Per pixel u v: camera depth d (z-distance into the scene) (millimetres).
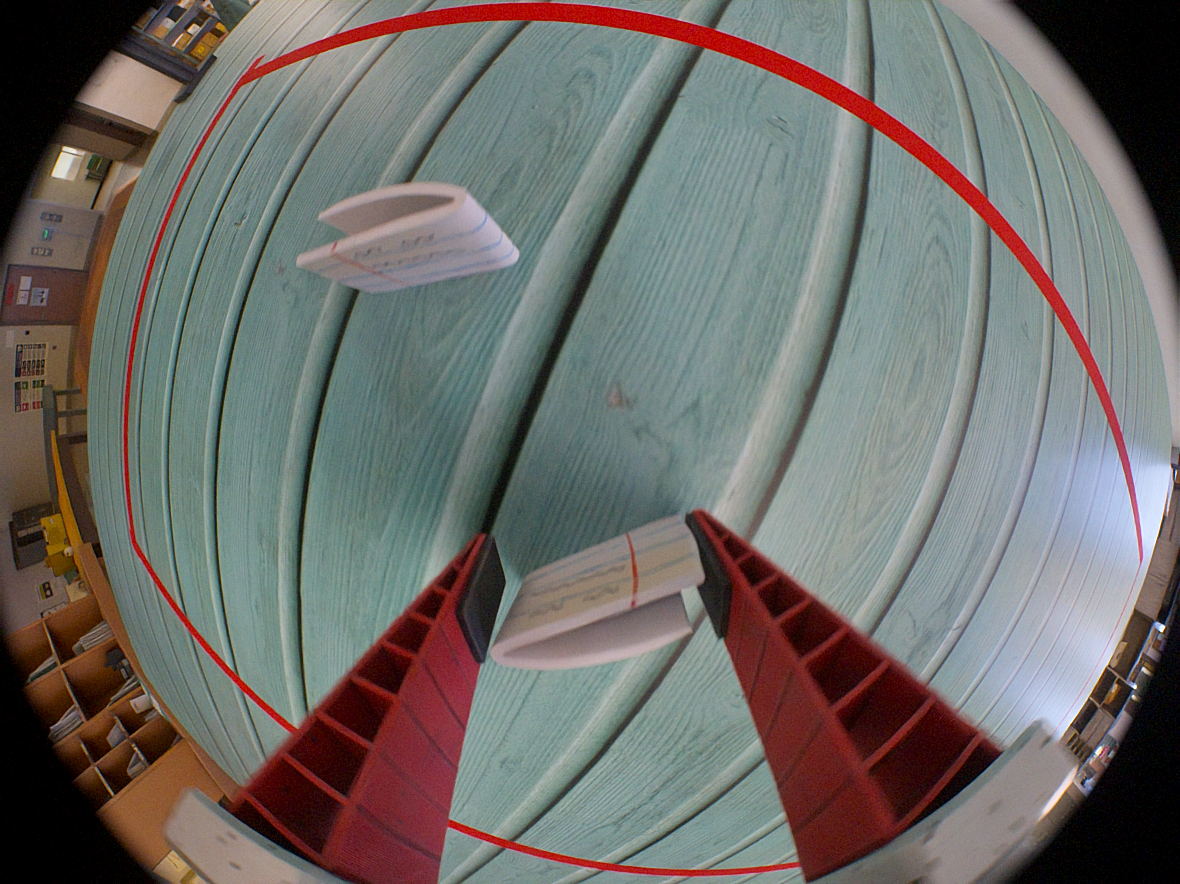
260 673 143
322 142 100
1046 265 68
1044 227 63
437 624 60
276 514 121
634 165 93
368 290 102
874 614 102
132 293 128
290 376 113
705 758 116
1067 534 82
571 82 90
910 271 87
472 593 75
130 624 212
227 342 116
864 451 97
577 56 88
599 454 105
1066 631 83
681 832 126
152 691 375
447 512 112
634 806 124
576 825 131
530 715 120
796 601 57
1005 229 73
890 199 83
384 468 112
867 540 99
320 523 119
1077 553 80
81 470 1828
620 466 105
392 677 54
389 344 107
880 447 96
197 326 118
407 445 110
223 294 114
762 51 79
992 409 87
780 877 135
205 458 125
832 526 100
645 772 120
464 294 103
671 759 117
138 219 122
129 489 150
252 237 109
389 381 109
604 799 125
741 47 80
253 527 125
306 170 103
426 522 113
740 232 93
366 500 115
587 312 101
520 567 111
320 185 103
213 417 121
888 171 81
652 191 94
